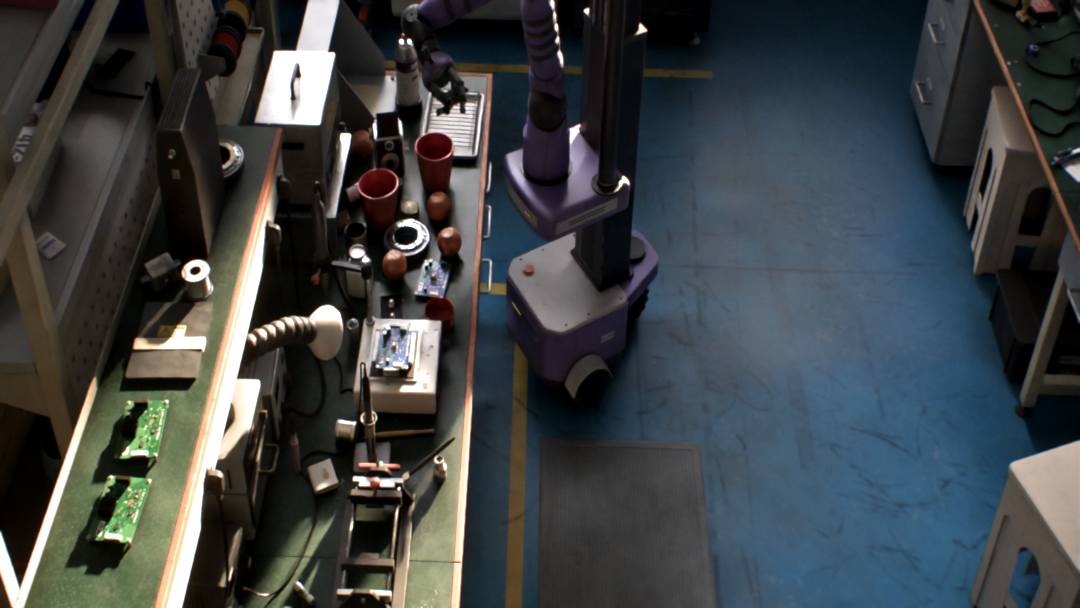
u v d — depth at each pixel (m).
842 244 4.375
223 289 2.300
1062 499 3.034
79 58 2.048
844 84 5.034
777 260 4.314
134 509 1.948
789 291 4.210
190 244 2.341
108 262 2.327
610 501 3.600
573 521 3.551
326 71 3.000
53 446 2.518
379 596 2.323
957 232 4.426
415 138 3.388
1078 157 3.506
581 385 3.770
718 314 4.131
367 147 3.300
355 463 2.604
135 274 2.320
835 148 4.747
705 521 3.556
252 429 2.430
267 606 2.388
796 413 3.841
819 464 3.707
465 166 3.308
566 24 5.307
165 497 1.977
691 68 5.097
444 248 3.035
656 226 4.427
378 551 2.477
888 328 4.096
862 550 3.500
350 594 2.313
